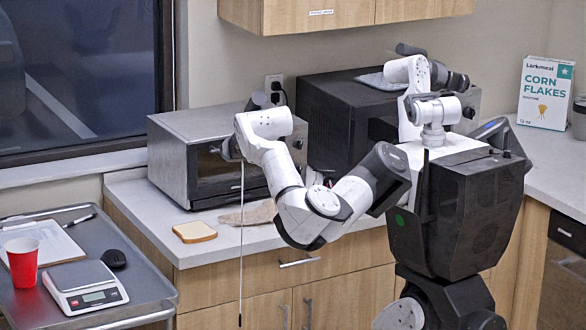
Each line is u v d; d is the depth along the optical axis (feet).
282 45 11.391
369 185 7.392
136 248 9.665
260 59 11.308
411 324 8.325
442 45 12.535
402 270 8.415
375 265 10.518
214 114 10.600
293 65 11.550
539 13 13.164
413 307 8.283
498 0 12.748
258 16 10.029
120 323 8.298
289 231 6.920
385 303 10.764
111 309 8.648
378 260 10.516
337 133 10.723
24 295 8.832
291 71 11.562
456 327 8.013
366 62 12.044
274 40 11.319
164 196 10.500
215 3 10.810
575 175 11.392
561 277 10.907
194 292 9.495
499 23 12.880
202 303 9.582
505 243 8.092
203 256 9.314
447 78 9.563
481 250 7.927
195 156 9.847
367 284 10.548
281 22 10.063
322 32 11.600
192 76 10.955
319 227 6.872
